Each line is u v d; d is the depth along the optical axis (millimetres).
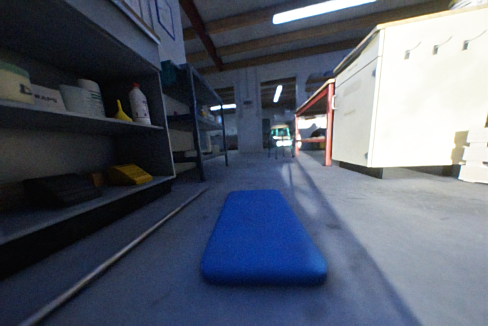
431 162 725
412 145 726
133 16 522
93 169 718
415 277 237
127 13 498
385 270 252
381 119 730
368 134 769
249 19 2161
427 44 643
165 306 219
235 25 2215
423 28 635
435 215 407
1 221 340
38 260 334
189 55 3006
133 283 262
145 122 658
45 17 385
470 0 617
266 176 1033
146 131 769
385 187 652
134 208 587
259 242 306
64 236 379
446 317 183
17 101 311
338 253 297
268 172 1169
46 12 372
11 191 425
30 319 196
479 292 208
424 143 715
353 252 297
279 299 218
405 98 695
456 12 606
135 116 637
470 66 630
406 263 263
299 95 3320
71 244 391
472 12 598
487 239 306
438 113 682
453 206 448
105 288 256
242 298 223
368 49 745
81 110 679
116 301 232
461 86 648
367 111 770
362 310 197
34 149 534
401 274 243
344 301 209
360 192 614
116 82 746
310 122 3397
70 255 348
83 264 316
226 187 828
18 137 500
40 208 411
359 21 2384
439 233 334
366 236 341
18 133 500
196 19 2064
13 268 301
